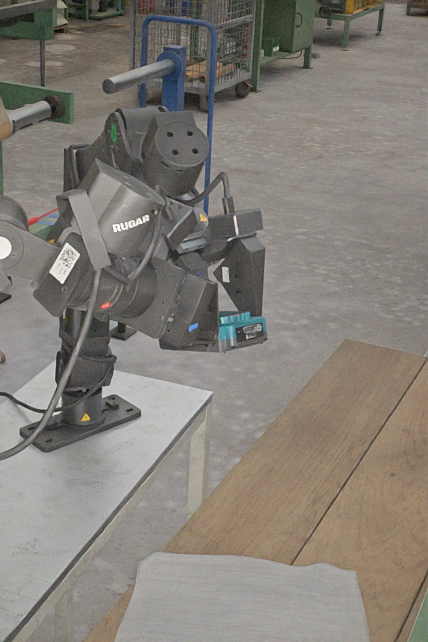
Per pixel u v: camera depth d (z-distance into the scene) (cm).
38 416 170.7
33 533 142.2
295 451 156.5
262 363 373.9
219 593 126.1
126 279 98.4
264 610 123.6
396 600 126.6
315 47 963.6
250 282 119.5
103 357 160.6
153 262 104.4
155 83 715.8
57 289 97.3
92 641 117.6
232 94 768.1
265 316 411.1
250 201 541.7
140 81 412.8
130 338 387.2
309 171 596.7
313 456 155.5
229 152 624.8
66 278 96.9
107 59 864.7
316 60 905.6
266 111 724.7
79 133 647.6
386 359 186.3
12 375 356.5
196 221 106.2
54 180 558.0
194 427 175.7
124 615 121.7
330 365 183.0
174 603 124.0
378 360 185.7
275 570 130.5
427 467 154.3
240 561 131.9
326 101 762.2
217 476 306.1
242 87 759.0
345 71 867.5
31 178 559.2
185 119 114.4
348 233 504.2
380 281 450.2
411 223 522.2
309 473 151.3
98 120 679.3
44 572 134.8
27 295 418.4
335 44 983.4
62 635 212.2
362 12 976.3
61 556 138.0
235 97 759.6
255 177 580.9
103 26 1013.3
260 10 755.4
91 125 666.8
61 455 160.3
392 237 502.0
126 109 122.6
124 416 170.0
